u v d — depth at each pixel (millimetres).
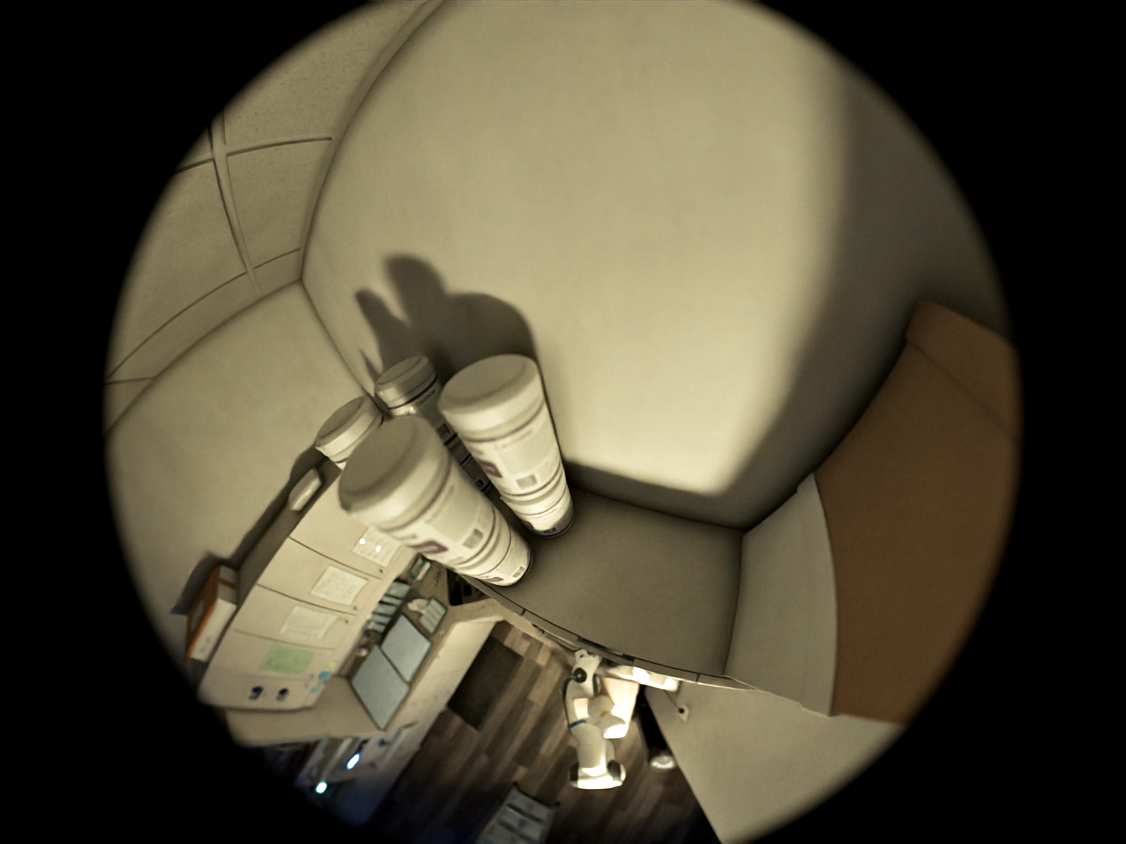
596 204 151
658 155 99
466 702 1052
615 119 85
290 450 657
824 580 115
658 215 138
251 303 350
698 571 347
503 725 900
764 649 146
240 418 405
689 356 218
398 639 972
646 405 292
